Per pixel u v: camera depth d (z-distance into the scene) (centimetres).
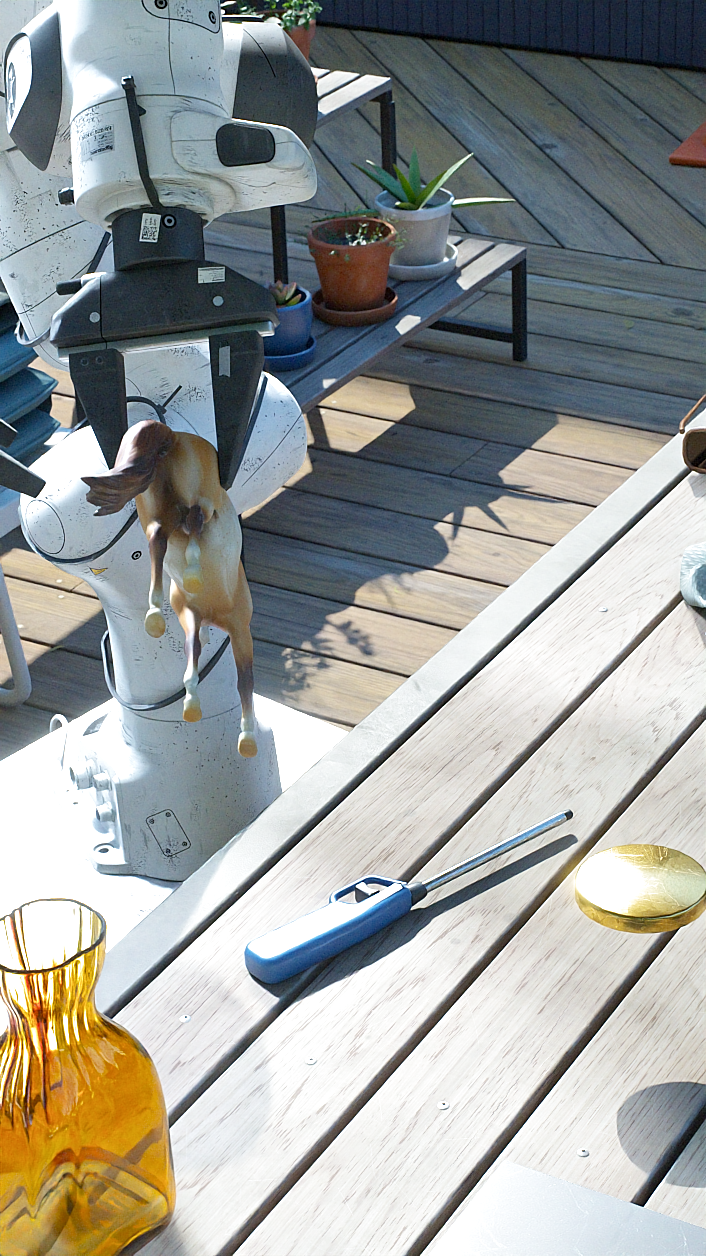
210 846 208.4
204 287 138.9
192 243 139.8
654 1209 143.5
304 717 231.3
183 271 139.3
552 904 169.9
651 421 417.5
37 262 192.5
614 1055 155.7
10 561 382.2
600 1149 148.2
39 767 225.5
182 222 139.6
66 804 218.3
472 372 438.1
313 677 348.0
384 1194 145.5
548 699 193.4
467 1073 154.7
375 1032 158.5
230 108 149.6
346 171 533.9
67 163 149.0
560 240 493.3
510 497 394.8
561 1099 152.2
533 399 427.1
